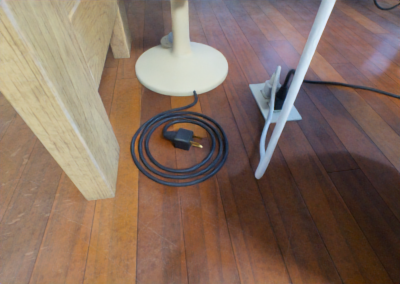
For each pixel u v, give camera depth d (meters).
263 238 0.280
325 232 0.286
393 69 0.547
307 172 0.345
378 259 0.267
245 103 0.447
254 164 0.353
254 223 0.292
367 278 0.254
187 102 0.445
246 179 0.335
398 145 0.386
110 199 0.308
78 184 0.272
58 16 0.193
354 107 0.449
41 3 0.168
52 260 0.258
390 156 0.370
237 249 0.271
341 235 0.284
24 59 0.153
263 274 0.254
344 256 0.268
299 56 0.575
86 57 0.253
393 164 0.359
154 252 0.266
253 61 0.552
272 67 0.537
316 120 0.421
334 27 0.699
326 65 0.550
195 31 0.653
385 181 0.338
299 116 0.421
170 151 0.365
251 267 0.258
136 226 0.285
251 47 0.599
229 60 0.552
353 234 0.286
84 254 0.262
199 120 0.407
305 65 0.162
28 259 0.258
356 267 0.261
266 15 0.747
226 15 0.737
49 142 0.213
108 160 0.296
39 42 0.160
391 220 0.299
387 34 0.675
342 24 0.716
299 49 0.600
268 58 0.564
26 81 0.165
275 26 0.691
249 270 0.256
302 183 0.332
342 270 0.259
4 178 0.325
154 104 0.438
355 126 0.414
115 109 0.427
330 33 0.670
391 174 0.347
